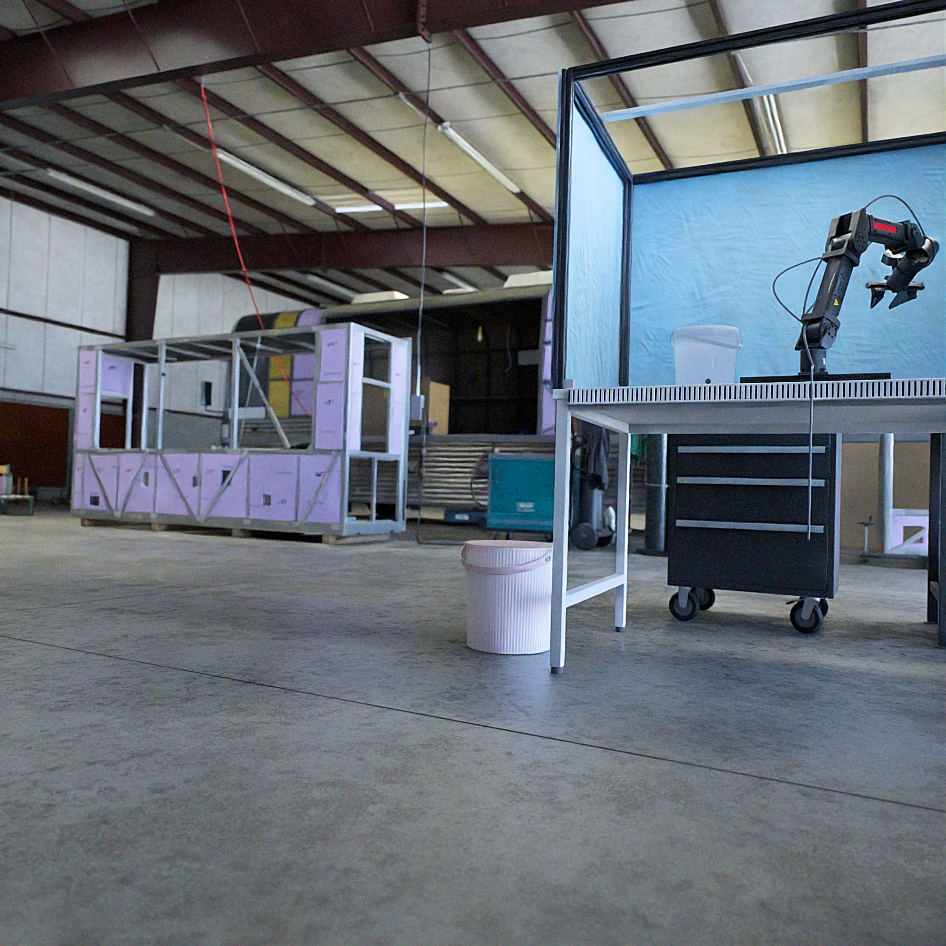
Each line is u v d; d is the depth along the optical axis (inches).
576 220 94.61
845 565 247.19
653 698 76.60
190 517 298.85
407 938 34.35
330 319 538.64
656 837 45.33
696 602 124.03
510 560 95.04
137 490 312.96
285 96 428.85
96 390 326.53
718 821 47.85
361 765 55.60
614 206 111.73
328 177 551.49
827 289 77.97
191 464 299.59
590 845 44.03
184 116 470.57
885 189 102.80
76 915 35.36
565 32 335.09
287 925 35.08
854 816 49.26
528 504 290.17
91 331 746.79
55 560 188.48
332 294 987.90
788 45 324.62
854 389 73.12
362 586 156.84
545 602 96.92
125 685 75.36
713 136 416.87
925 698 79.94
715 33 323.39
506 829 45.78
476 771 55.12
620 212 114.71
